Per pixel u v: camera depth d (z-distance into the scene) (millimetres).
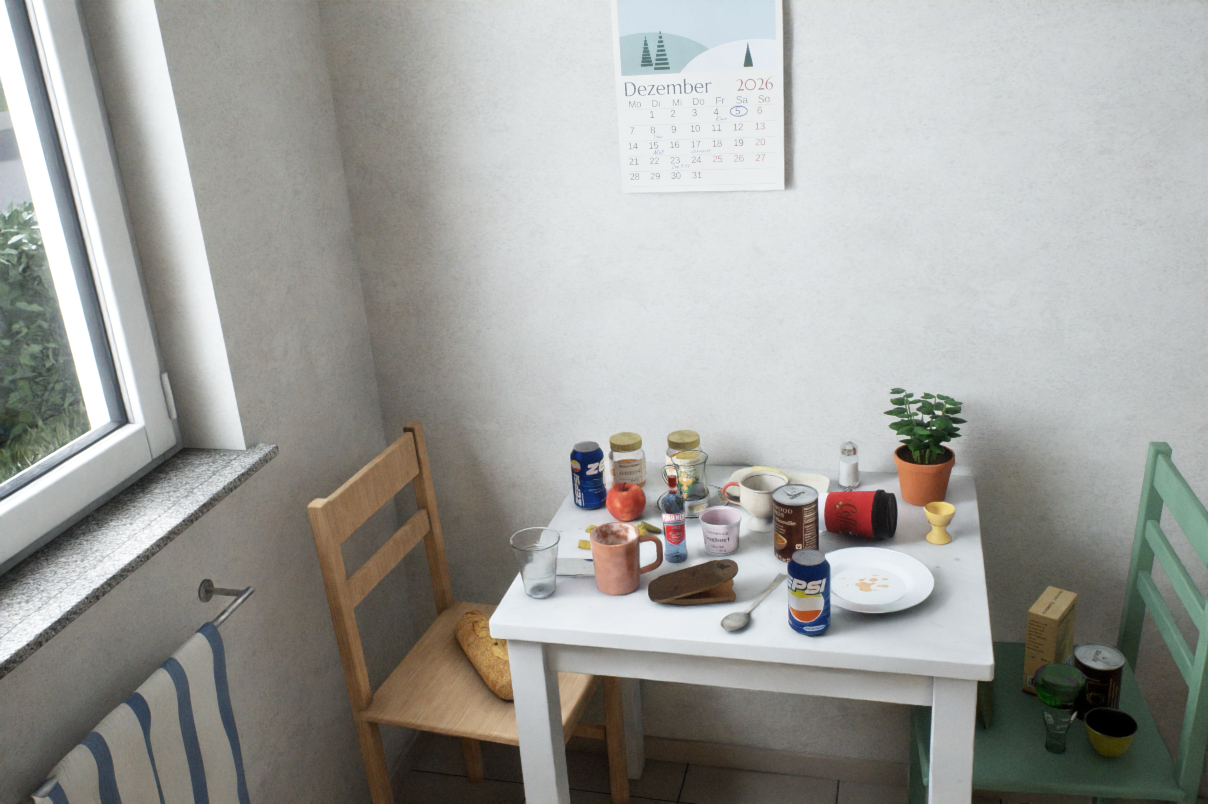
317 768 2219
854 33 1925
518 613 1814
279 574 2063
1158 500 1956
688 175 2071
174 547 1764
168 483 1837
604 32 2029
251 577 1975
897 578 1819
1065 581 2195
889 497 1917
